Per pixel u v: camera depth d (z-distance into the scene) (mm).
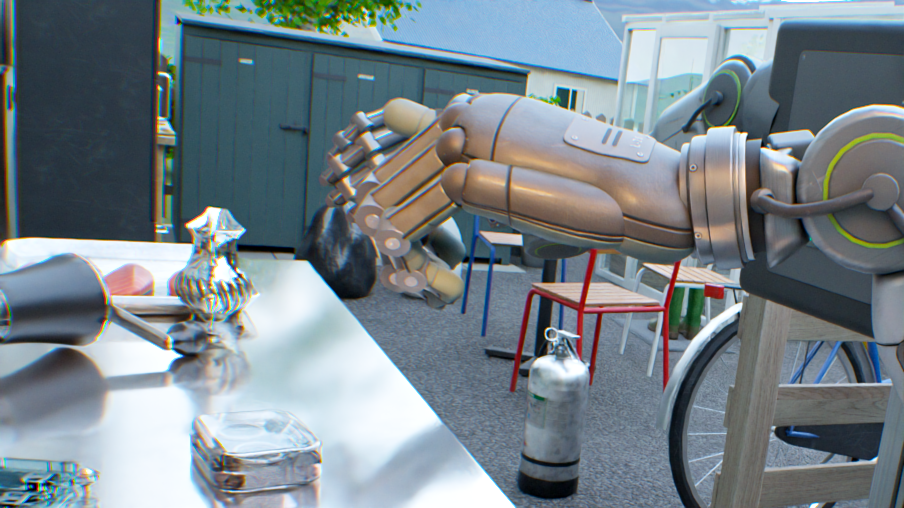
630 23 6441
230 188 5668
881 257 422
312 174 5884
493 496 619
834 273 956
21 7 2852
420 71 6046
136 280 951
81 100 3010
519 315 5259
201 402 700
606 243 433
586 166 432
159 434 630
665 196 433
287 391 754
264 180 5753
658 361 4729
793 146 530
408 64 5996
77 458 573
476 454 3158
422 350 4281
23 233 3035
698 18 6085
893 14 5425
